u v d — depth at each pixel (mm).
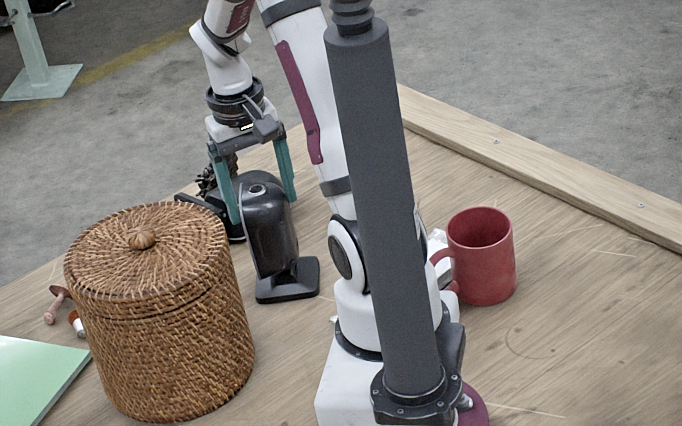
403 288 1172
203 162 3498
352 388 1290
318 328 1674
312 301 1722
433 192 1886
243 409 1570
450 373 1274
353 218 1268
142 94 3873
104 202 3411
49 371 1670
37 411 1609
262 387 1597
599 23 3788
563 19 3843
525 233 1770
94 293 1476
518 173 1869
